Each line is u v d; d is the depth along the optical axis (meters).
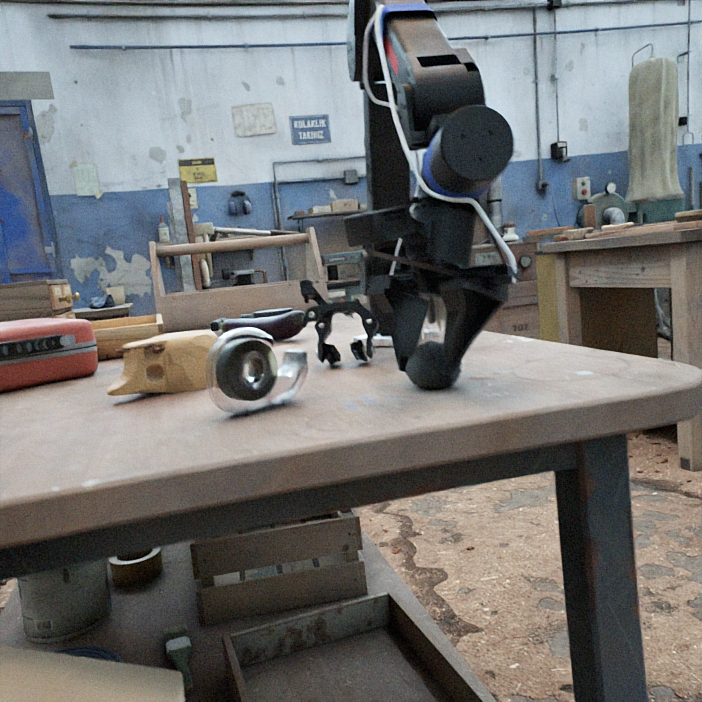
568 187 5.838
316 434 0.524
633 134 5.607
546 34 5.591
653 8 5.835
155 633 1.321
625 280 2.744
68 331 0.969
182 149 5.053
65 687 0.430
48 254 4.916
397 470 0.509
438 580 1.914
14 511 0.447
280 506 0.572
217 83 5.064
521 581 1.867
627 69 5.843
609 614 0.656
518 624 1.667
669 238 2.404
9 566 0.526
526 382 0.636
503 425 0.525
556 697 1.405
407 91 0.642
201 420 0.618
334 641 1.205
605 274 2.858
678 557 1.932
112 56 4.881
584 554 0.649
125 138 4.954
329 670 1.125
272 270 5.308
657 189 5.519
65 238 4.931
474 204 0.609
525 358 0.764
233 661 1.078
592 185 5.889
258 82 5.133
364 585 1.368
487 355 0.812
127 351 0.747
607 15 5.745
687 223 2.375
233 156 5.145
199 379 0.782
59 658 0.457
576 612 0.679
